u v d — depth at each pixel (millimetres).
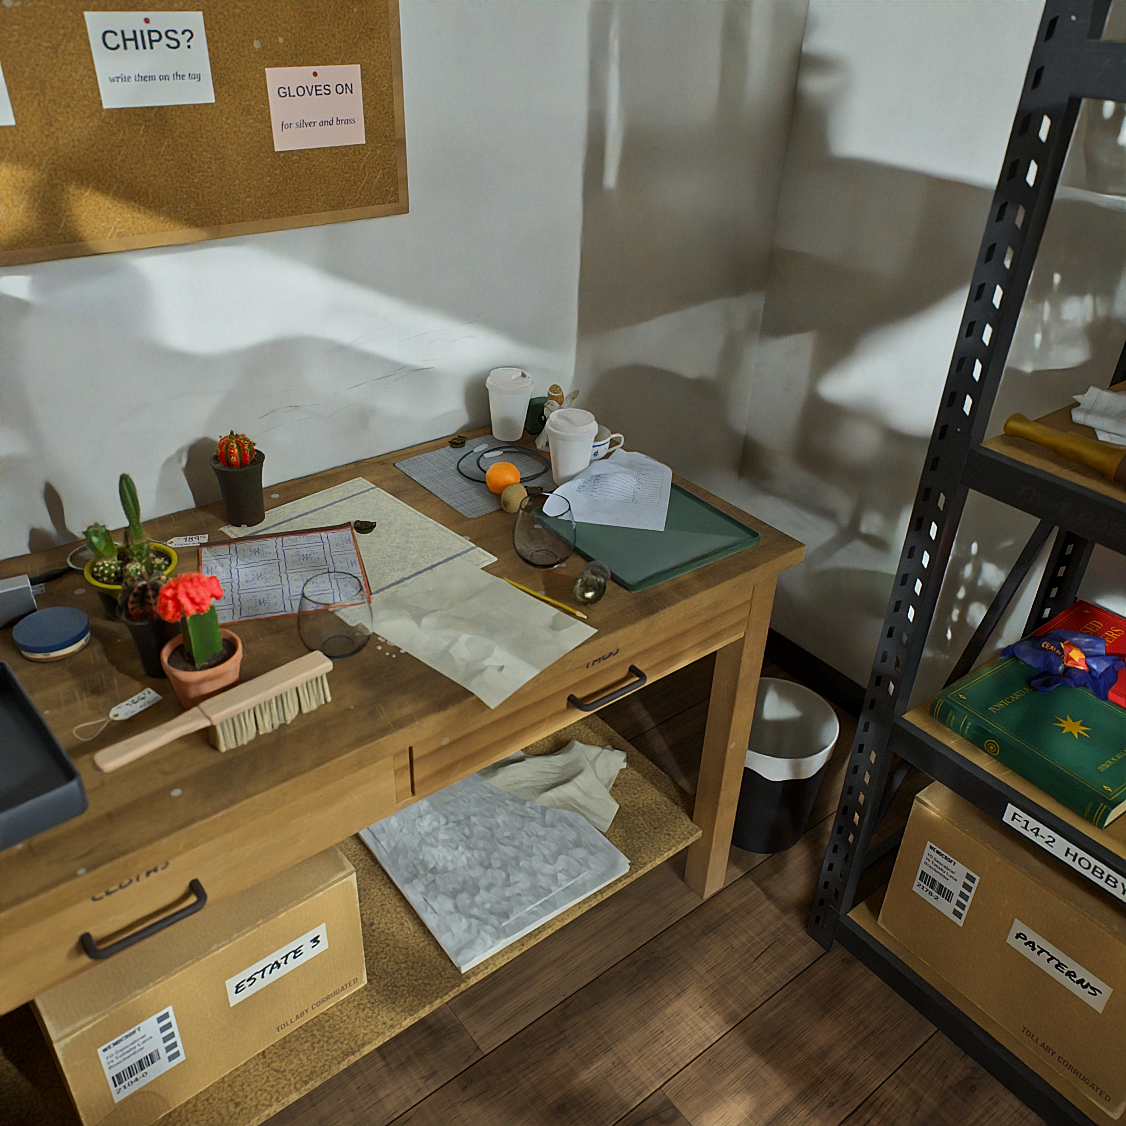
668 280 2169
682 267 2178
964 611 2223
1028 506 1352
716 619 1632
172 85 1372
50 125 1305
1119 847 1448
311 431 1779
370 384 1813
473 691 1299
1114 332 1795
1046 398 1929
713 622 1630
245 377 1657
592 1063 1772
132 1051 1397
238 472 1560
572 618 1445
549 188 1870
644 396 2283
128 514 1348
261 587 1481
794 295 2324
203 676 1194
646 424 2330
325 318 1700
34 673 1303
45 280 1410
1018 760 1549
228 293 1578
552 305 1997
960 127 1901
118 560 1419
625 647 1507
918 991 1814
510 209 1836
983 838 1666
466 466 1838
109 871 1051
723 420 2504
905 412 2185
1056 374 1899
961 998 1796
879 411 2237
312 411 1763
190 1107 1507
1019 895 1636
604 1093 1728
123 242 1420
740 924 2029
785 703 2239
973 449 1391
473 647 1379
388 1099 1707
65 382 1485
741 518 1714
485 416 2015
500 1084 1734
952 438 1407
